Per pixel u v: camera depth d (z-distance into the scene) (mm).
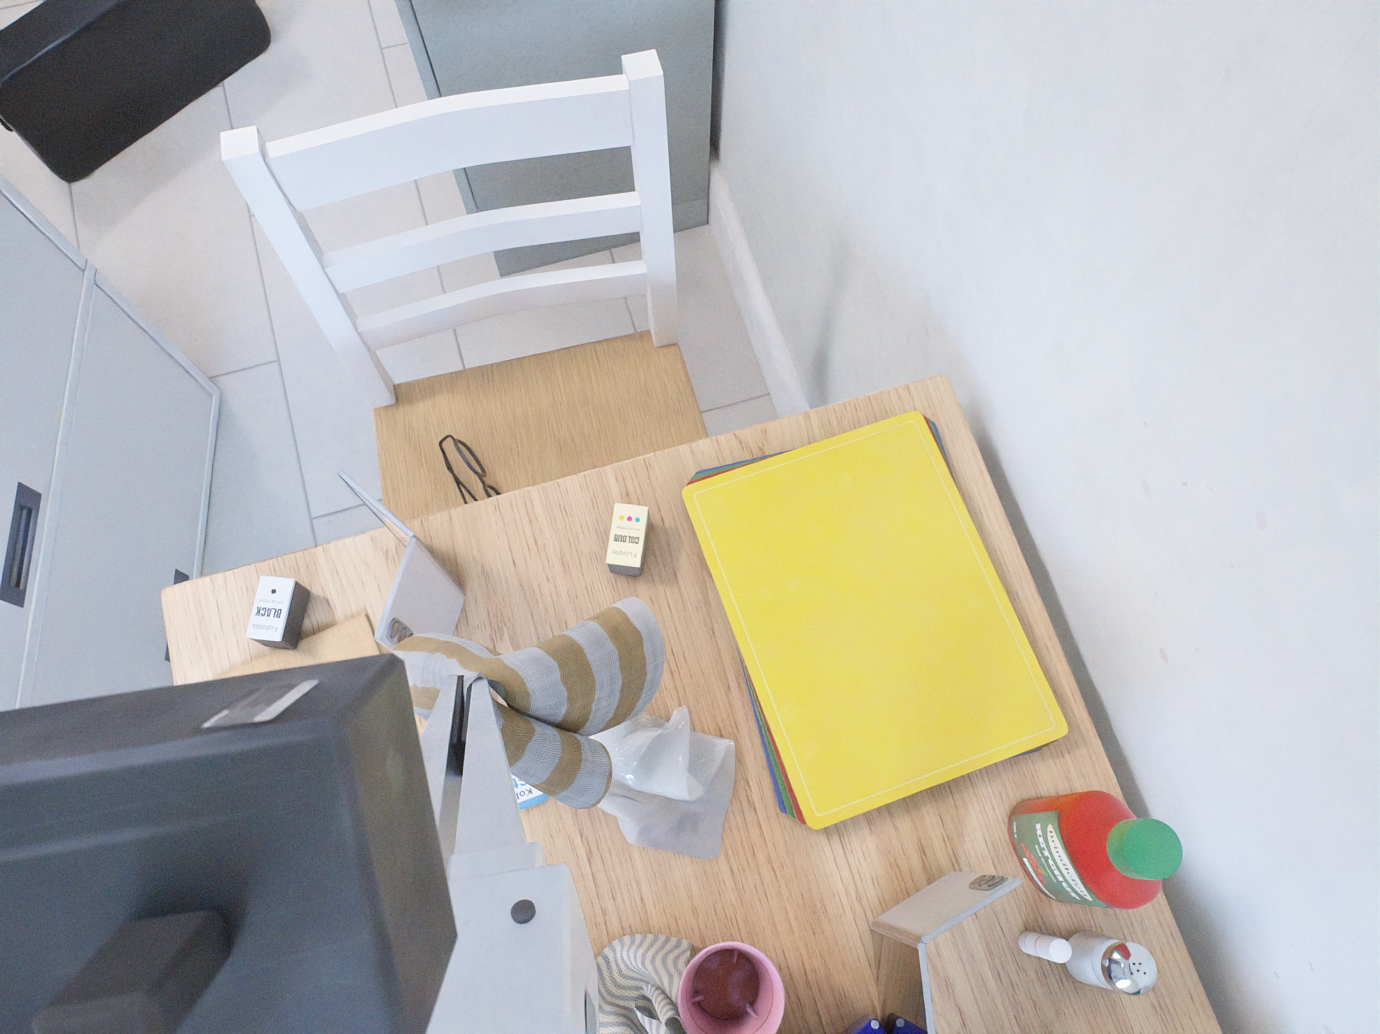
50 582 1201
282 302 1738
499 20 1248
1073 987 731
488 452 1169
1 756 116
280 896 114
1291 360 513
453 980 230
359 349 1078
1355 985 606
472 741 312
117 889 113
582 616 810
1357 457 488
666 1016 642
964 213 827
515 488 1156
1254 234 513
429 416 1182
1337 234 462
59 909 113
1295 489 536
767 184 1396
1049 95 658
